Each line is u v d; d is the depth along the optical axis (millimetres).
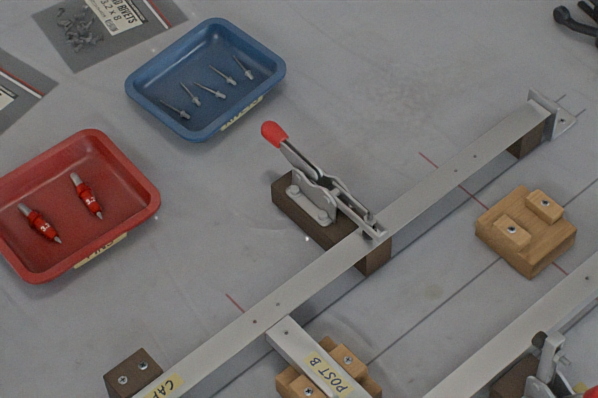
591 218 1005
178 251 999
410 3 1159
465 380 883
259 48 1100
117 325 959
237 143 1064
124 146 1066
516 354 894
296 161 984
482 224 980
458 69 1107
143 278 984
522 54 1116
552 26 1135
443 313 956
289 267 986
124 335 953
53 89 1108
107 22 1143
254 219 1015
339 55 1122
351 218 956
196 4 1167
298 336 909
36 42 1144
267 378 927
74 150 1048
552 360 832
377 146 1057
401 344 941
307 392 882
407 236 1000
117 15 1149
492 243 984
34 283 961
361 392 880
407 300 964
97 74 1117
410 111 1080
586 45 1120
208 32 1124
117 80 1112
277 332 912
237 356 939
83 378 932
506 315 953
